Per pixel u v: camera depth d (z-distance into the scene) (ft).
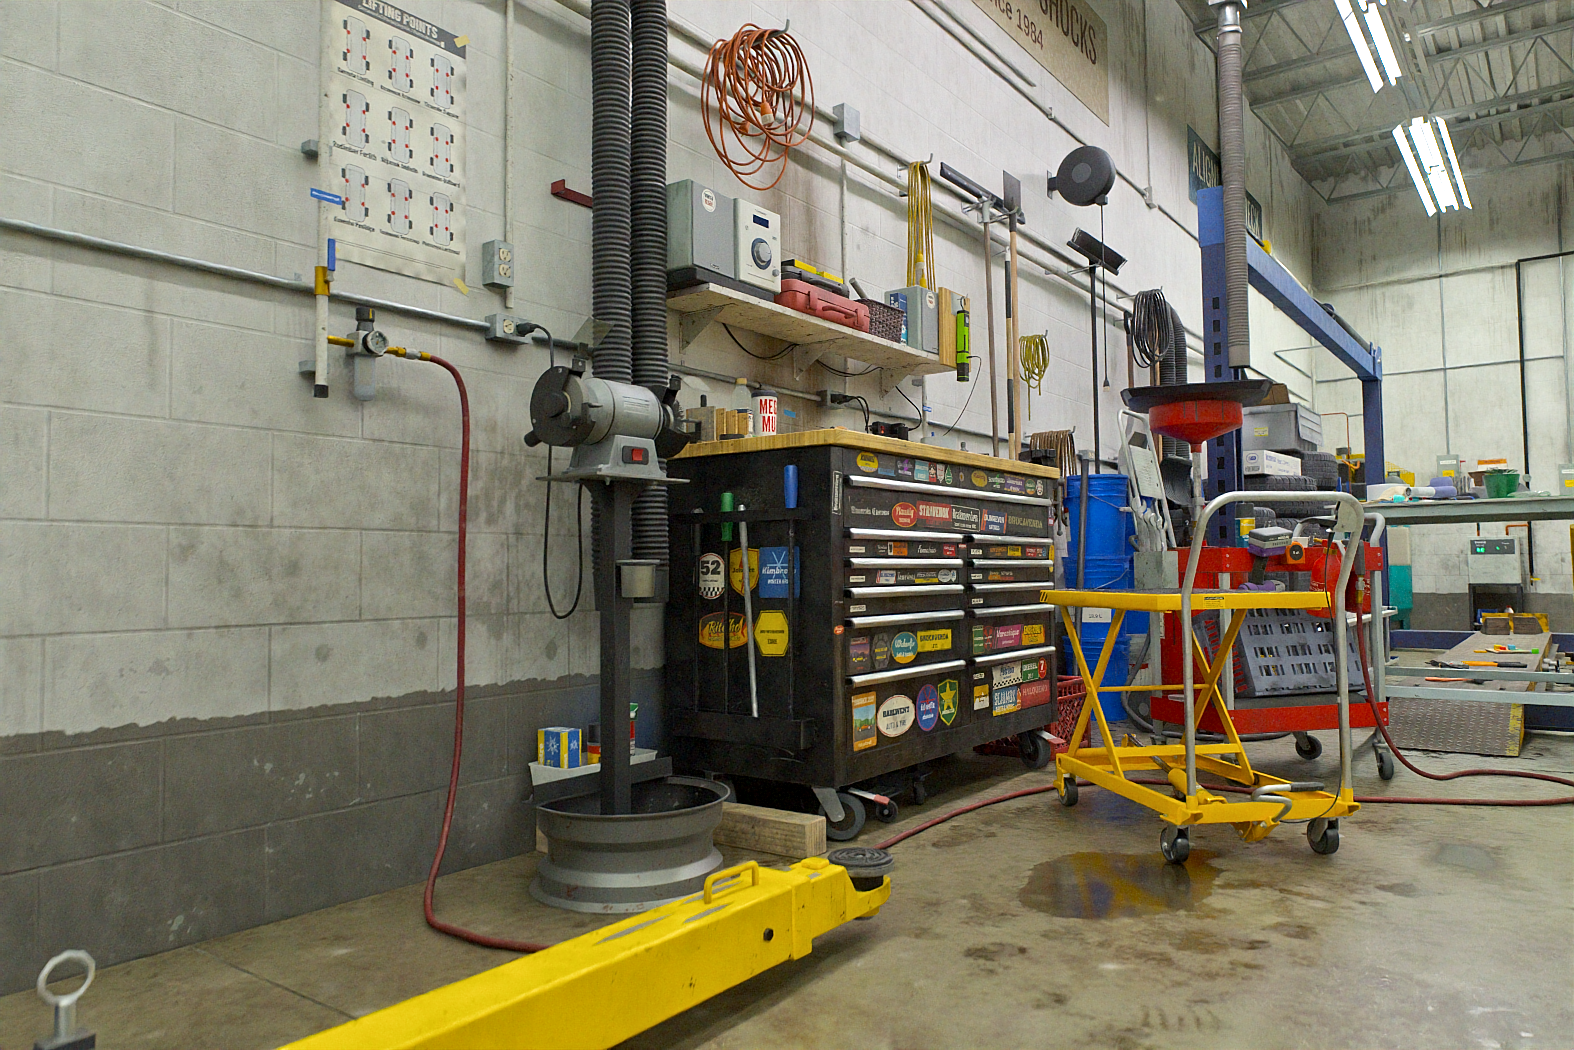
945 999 5.690
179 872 6.621
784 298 10.682
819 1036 5.253
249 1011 5.631
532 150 9.109
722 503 9.444
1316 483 23.438
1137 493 16.497
